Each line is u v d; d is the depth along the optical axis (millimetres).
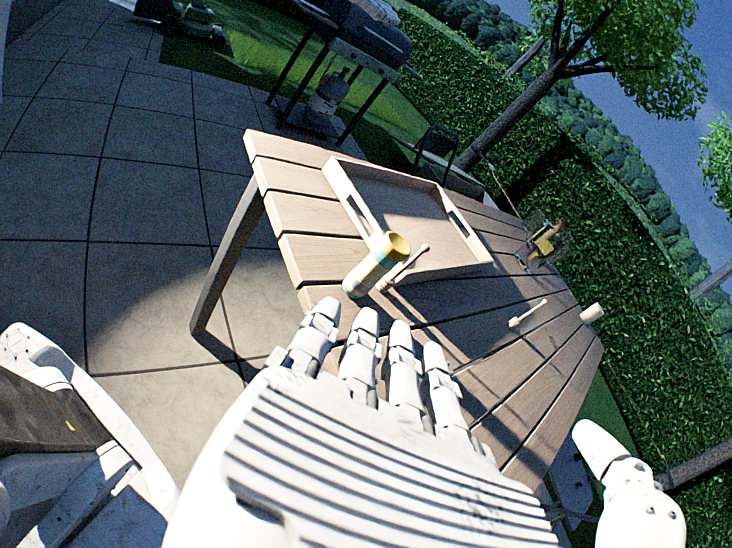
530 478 448
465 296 671
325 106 2266
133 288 953
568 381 781
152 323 935
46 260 772
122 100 1387
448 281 664
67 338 716
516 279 953
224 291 1185
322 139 2486
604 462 80
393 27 1867
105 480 292
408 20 5863
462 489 55
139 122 1385
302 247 461
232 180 1573
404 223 685
